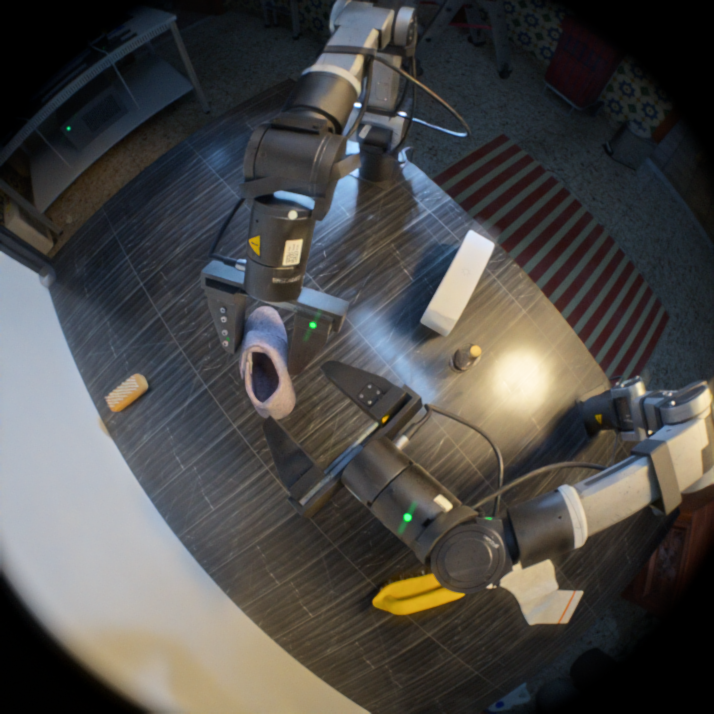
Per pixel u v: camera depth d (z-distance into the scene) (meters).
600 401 0.554
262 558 0.569
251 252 0.311
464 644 0.525
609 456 0.591
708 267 1.466
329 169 0.251
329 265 0.667
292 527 0.581
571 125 1.639
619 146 1.477
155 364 0.636
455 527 0.256
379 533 0.577
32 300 0.576
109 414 0.618
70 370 0.604
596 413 0.557
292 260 0.313
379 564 0.566
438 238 0.677
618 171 1.577
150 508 0.568
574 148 1.597
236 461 0.603
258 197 0.285
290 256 0.309
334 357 0.635
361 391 0.350
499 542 0.238
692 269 1.459
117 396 0.599
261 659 0.453
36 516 0.293
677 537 0.694
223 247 0.679
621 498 0.225
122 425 0.614
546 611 0.528
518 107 1.652
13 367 0.414
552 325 0.643
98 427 0.587
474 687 0.496
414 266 0.666
